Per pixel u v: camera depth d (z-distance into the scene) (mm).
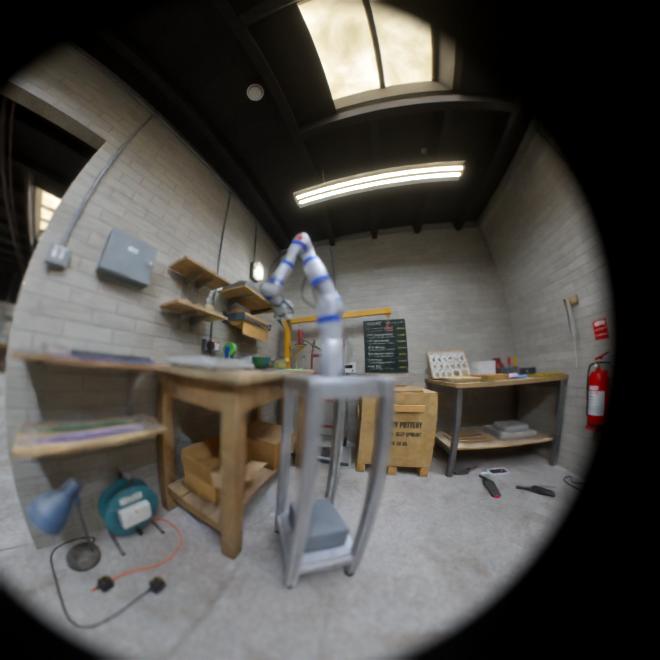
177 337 1040
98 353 551
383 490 859
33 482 301
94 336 627
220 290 1410
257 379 648
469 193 892
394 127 696
